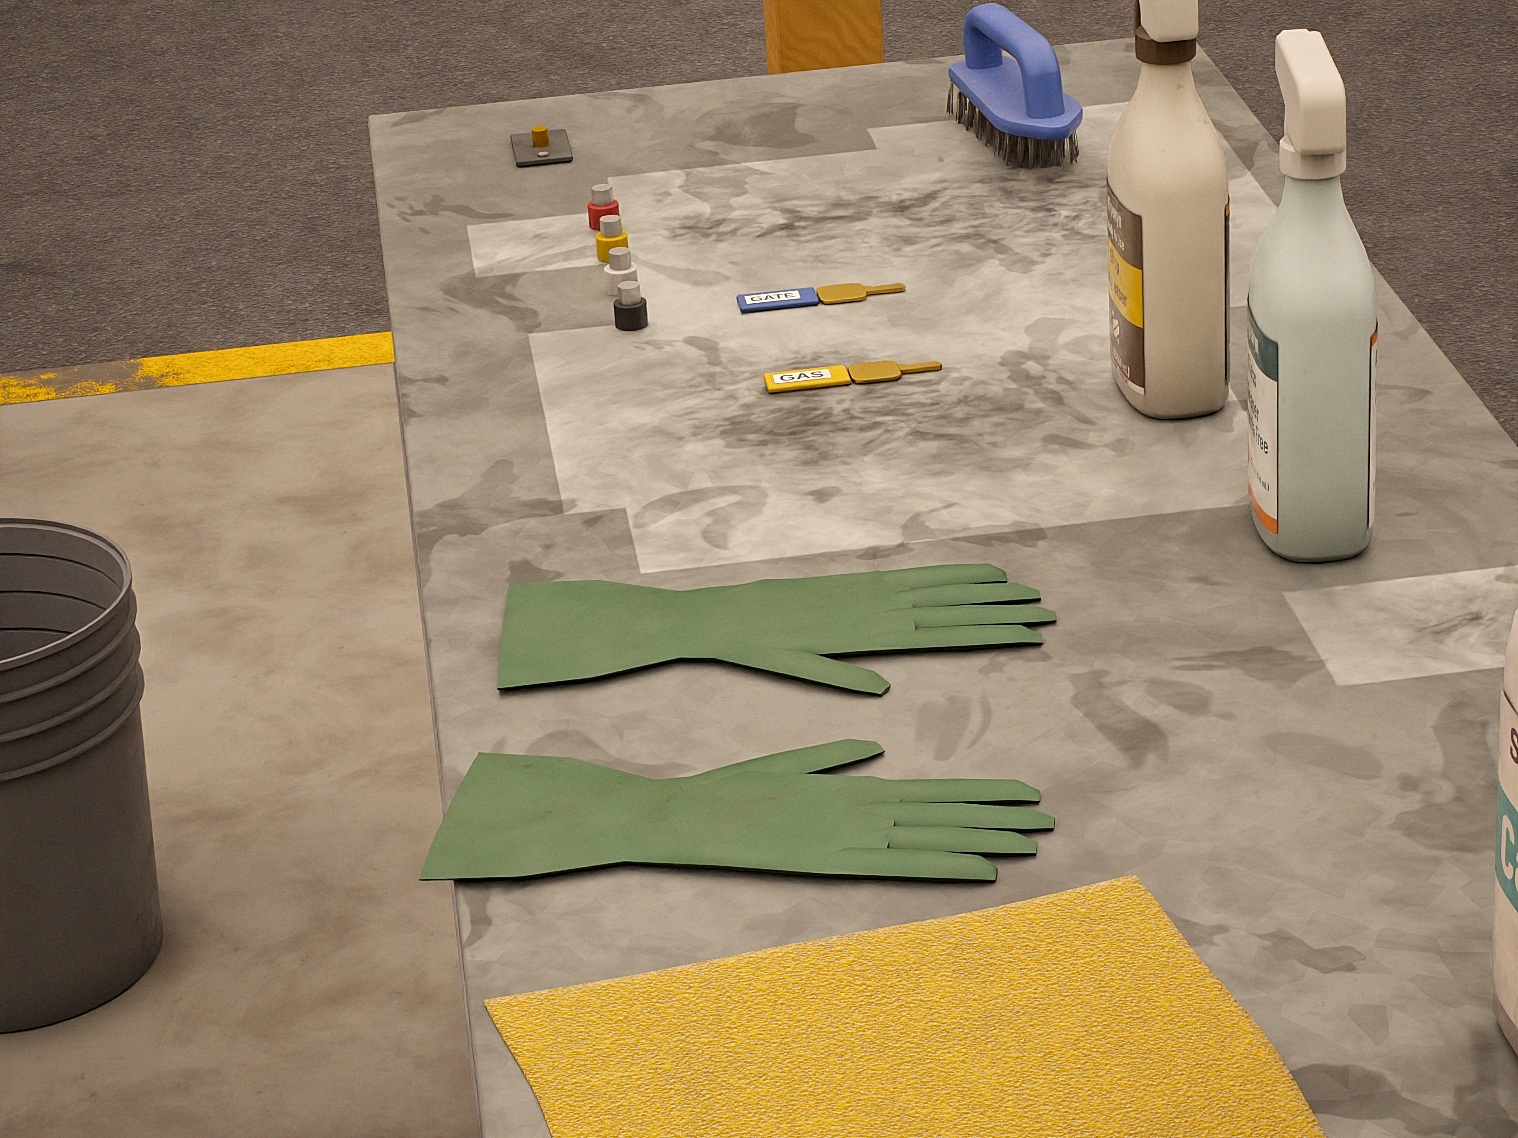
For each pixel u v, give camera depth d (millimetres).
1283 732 1764
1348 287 1859
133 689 3163
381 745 3603
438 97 5389
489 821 1719
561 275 2364
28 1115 3060
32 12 5902
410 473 2101
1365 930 1600
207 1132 3021
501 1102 1523
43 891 3120
